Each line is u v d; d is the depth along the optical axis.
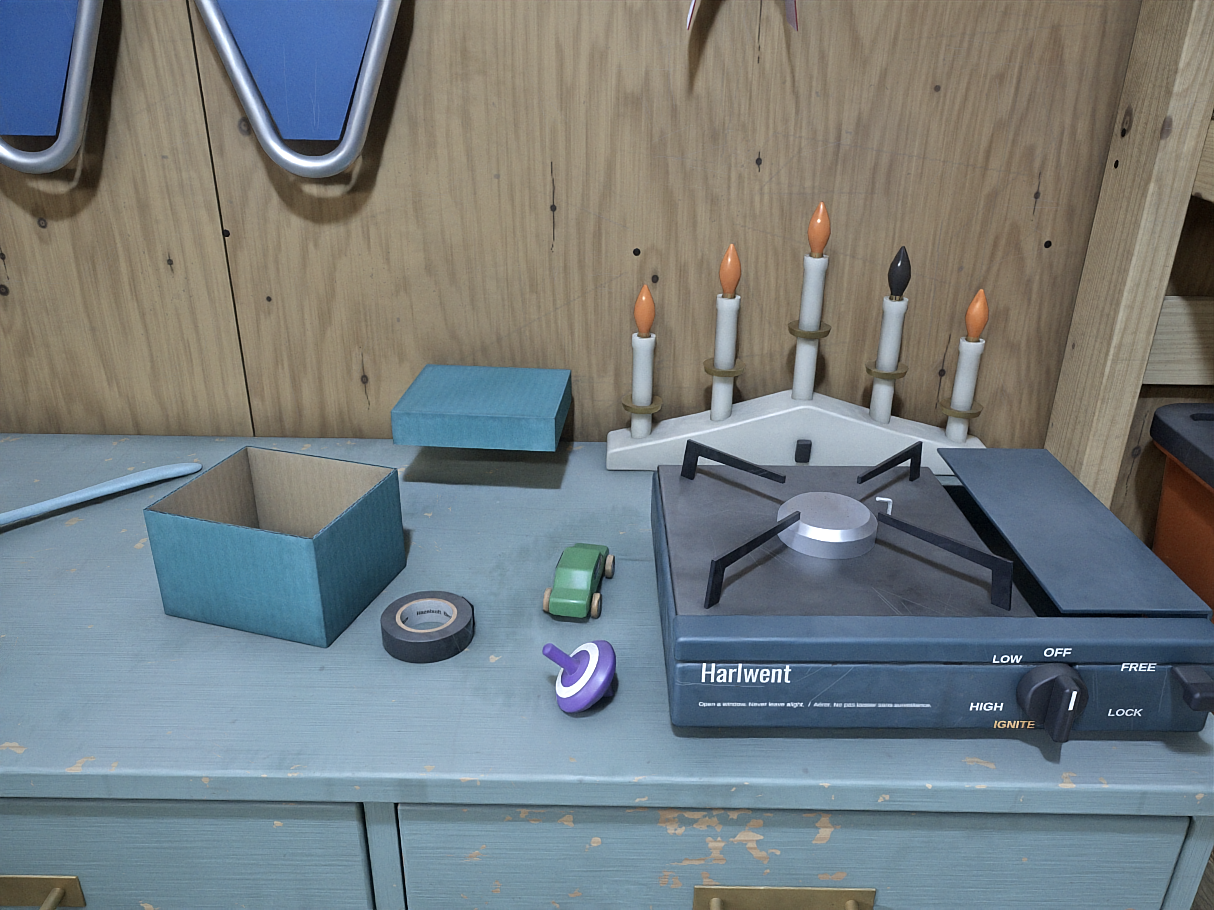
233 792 0.585
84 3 0.817
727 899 0.638
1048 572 0.638
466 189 0.929
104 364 1.007
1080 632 0.581
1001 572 0.619
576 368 1.004
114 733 0.610
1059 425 0.997
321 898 0.643
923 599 0.634
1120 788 0.579
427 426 0.861
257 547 0.671
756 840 0.618
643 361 0.935
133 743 0.602
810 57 0.878
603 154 0.915
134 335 0.994
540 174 0.923
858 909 0.632
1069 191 0.925
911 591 0.643
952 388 1.009
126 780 0.582
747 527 0.720
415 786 0.582
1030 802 0.583
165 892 0.642
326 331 0.990
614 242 0.949
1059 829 0.611
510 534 0.848
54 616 0.726
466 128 0.906
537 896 0.640
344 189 0.930
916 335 0.986
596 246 0.951
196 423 1.034
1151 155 0.834
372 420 1.031
